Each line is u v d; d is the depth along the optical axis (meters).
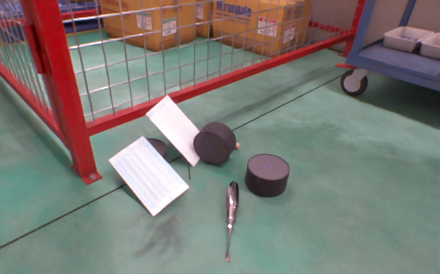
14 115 0.951
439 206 0.681
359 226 0.626
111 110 0.995
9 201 0.654
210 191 0.699
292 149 0.845
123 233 0.595
